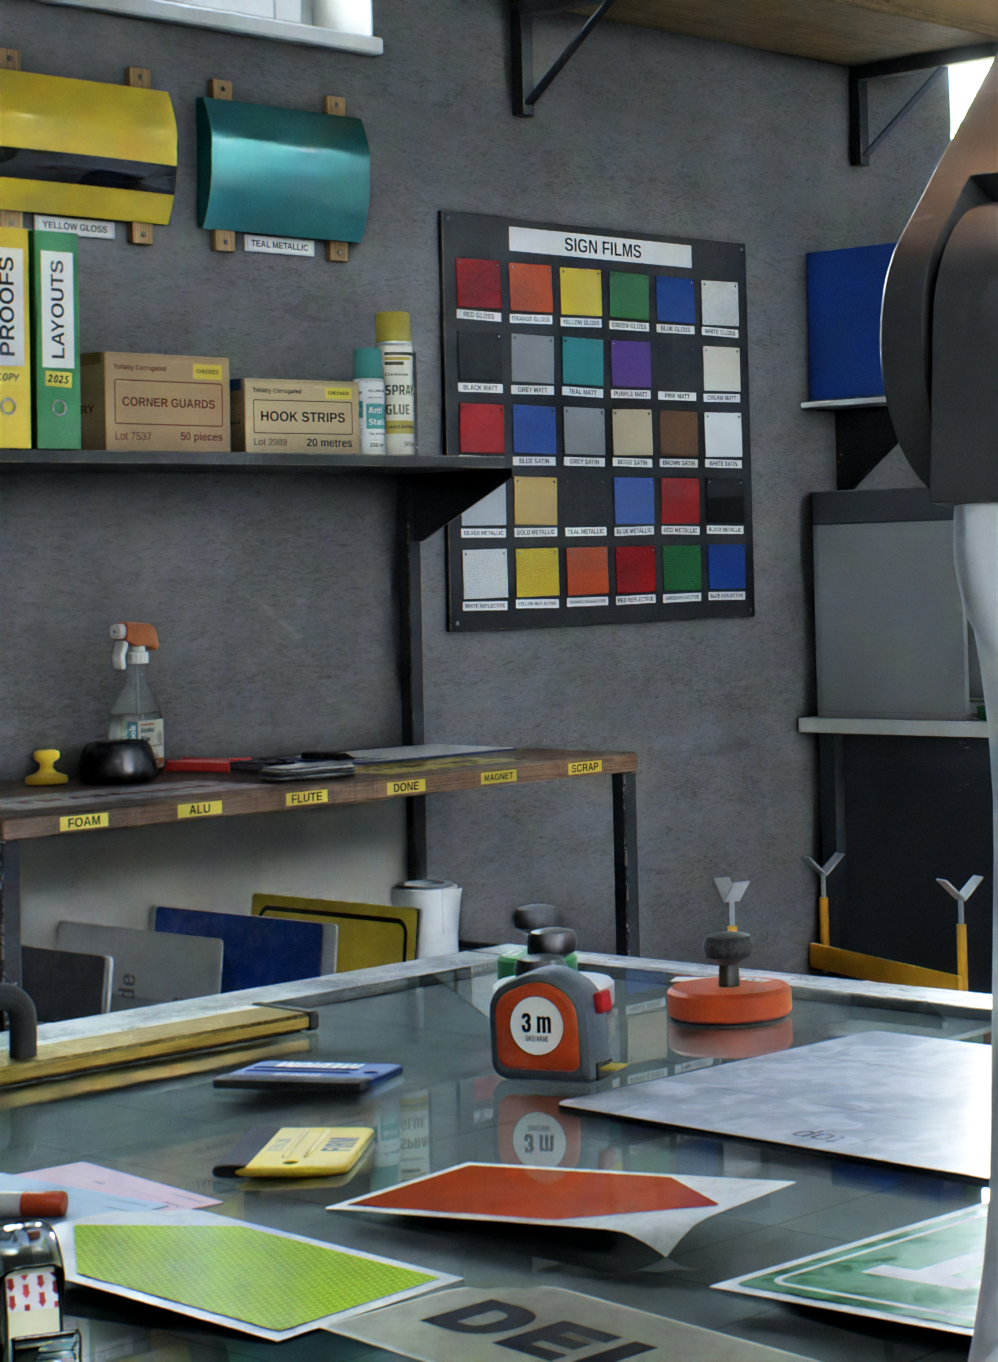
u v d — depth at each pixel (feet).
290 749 14.940
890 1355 3.769
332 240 15.288
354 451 14.259
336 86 15.425
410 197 15.815
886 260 18.068
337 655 15.228
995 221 1.770
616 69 17.206
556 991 5.627
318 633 15.131
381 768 13.708
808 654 18.376
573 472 16.679
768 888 17.944
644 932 17.019
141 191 14.210
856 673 17.938
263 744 14.799
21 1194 4.543
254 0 15.583
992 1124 1.686
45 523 13.804
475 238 16.143
